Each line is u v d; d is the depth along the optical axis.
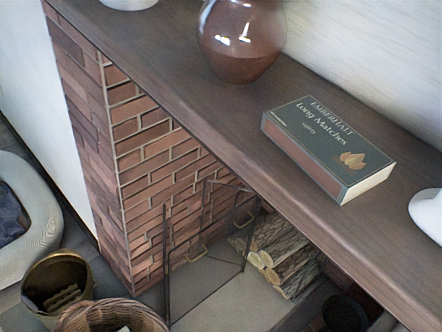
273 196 0.377
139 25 0.536
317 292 2.045
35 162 2.390
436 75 0.389
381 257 0.323
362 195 0.366
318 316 1.807
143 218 1.571
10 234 2.010
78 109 1.320
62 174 1.966
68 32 1.078
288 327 1.911
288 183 0.368
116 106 1.139
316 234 0.351
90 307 1.535
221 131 0.408
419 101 0.413
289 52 0.518
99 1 0.570
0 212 2.062
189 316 1.904
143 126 1.257
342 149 0.372
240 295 1.997
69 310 1.455
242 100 0.446
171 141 1.397
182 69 0.476
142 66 0.474
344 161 0.362
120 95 1.121
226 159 0.413
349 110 0.450
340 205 0.355
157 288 1.984
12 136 2.605
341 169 0.354
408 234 0.341
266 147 0.398
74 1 0.564
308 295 2.033
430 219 0.331
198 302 1.954
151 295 1.958
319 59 0.486
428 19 0.373
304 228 0.361
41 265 1.771
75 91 1.273
